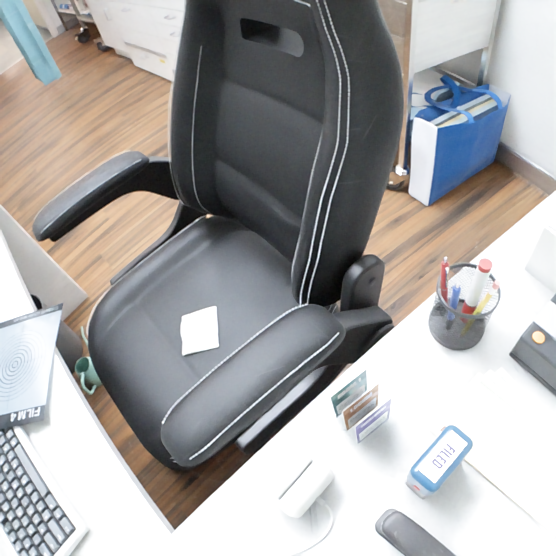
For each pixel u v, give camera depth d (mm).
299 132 537
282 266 857
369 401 516
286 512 478
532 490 526
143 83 2019
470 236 1515
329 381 828
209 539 523
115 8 1581
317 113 493
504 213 1551
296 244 686
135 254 1549
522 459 538
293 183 604
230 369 527
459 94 1282
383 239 1516
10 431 550
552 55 1045
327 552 517
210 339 799
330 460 550
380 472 544
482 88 1311
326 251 577
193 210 899
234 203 747
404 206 1565
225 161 690
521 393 568
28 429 574
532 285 619
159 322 823
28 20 1357
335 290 675
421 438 555
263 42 462
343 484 541
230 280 845
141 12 1479
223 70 549
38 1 2193
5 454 547
